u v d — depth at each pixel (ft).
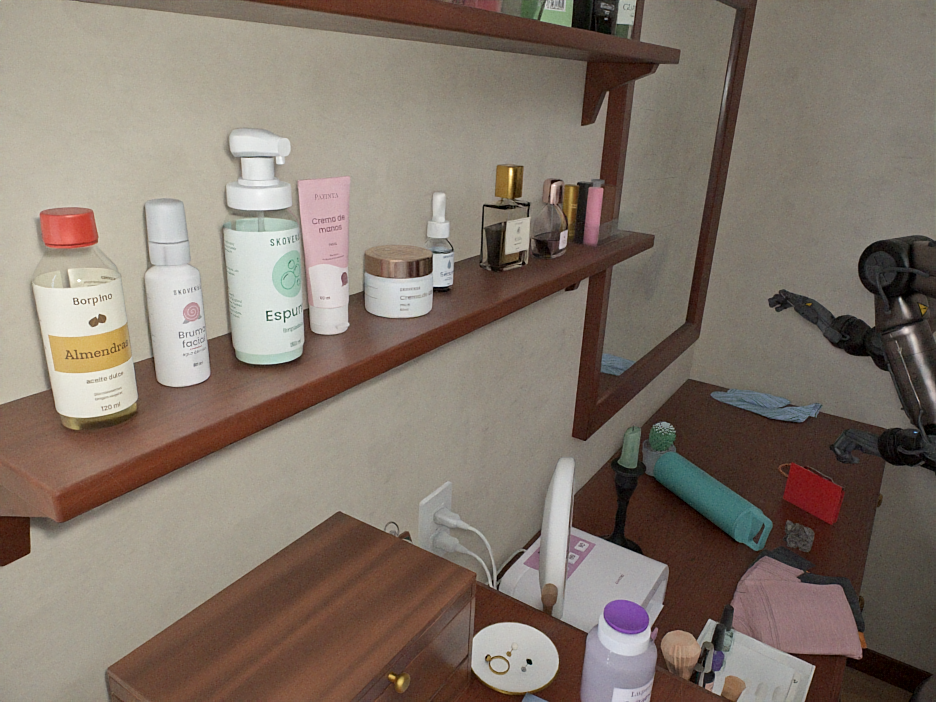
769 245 5.958
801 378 6.115
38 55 1.369
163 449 1.320
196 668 1.616
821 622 3.437
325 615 1.792
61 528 1.641
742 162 5.895
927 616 6.082
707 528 4.291
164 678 1.585
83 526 1.688
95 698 1.832
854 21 5.195
